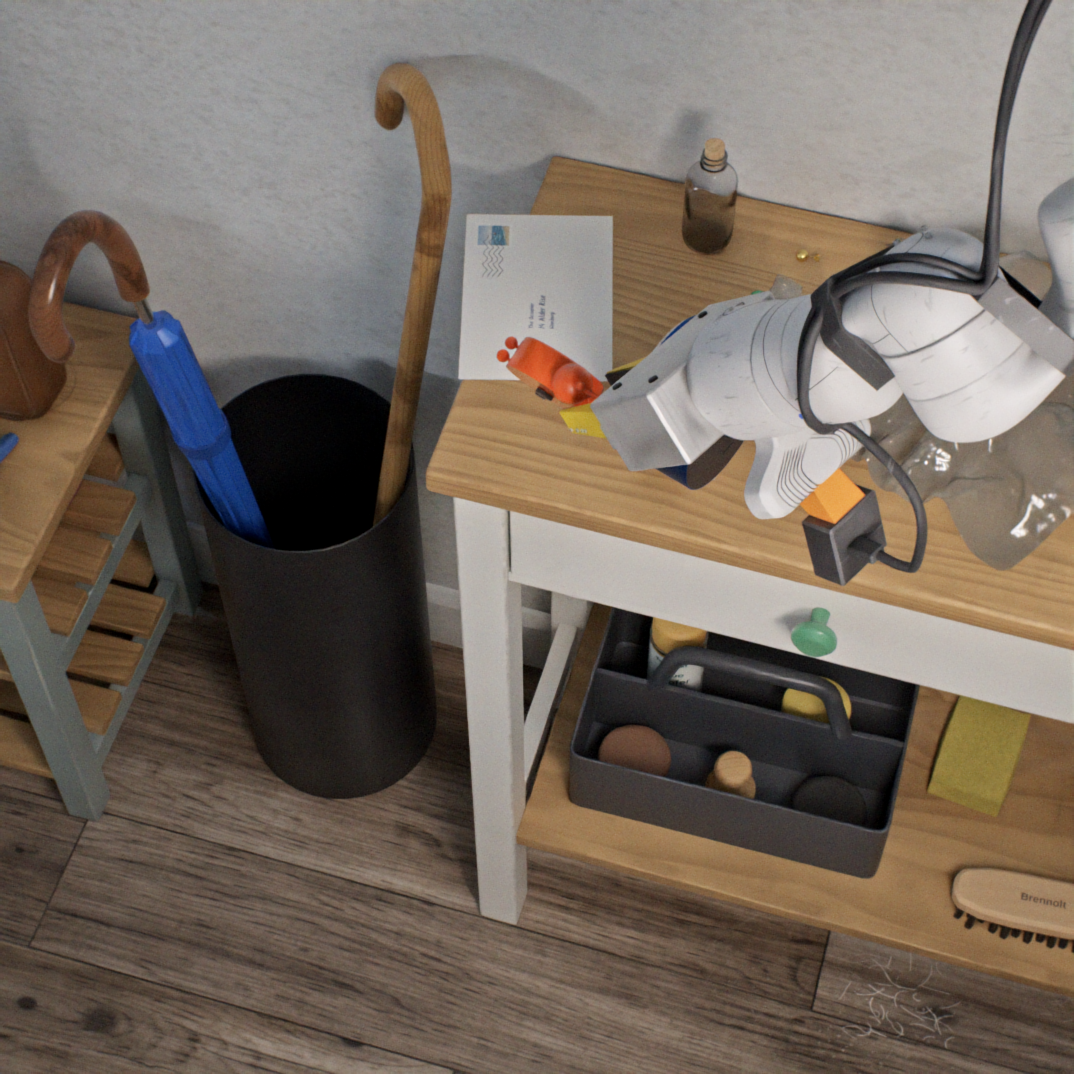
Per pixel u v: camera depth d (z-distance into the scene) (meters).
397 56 1.683
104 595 2.331
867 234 1.670
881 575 1.496
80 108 1.848
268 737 2.230
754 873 2.025
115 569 2.162
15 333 1.867
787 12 1.532
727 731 2.053
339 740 2.178
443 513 2.205
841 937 2.204
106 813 2.283
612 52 1.613
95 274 2.041
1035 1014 2.160
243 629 2.051
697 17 1.561
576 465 1.548
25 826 2.273
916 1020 2.156
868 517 1.222
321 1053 2.136
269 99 1.768
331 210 1.860
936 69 1.535
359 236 1.878
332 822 2.275
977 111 1.556
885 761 2.016
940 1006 2.164
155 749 2.323
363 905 2.223
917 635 1.562
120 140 1.867
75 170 1.920
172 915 2.217
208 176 1.872
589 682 2.024
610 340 1.611
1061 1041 2.145
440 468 1.547
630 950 2.196
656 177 1.708
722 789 2.028
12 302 1.853
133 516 2.175
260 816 2.279
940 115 1.569
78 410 1.981
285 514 2.171
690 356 1.197
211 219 1.920
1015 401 1.035
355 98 1.736
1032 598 1.486
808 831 1.972
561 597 2.158
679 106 1.638
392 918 2.215
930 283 1.010
